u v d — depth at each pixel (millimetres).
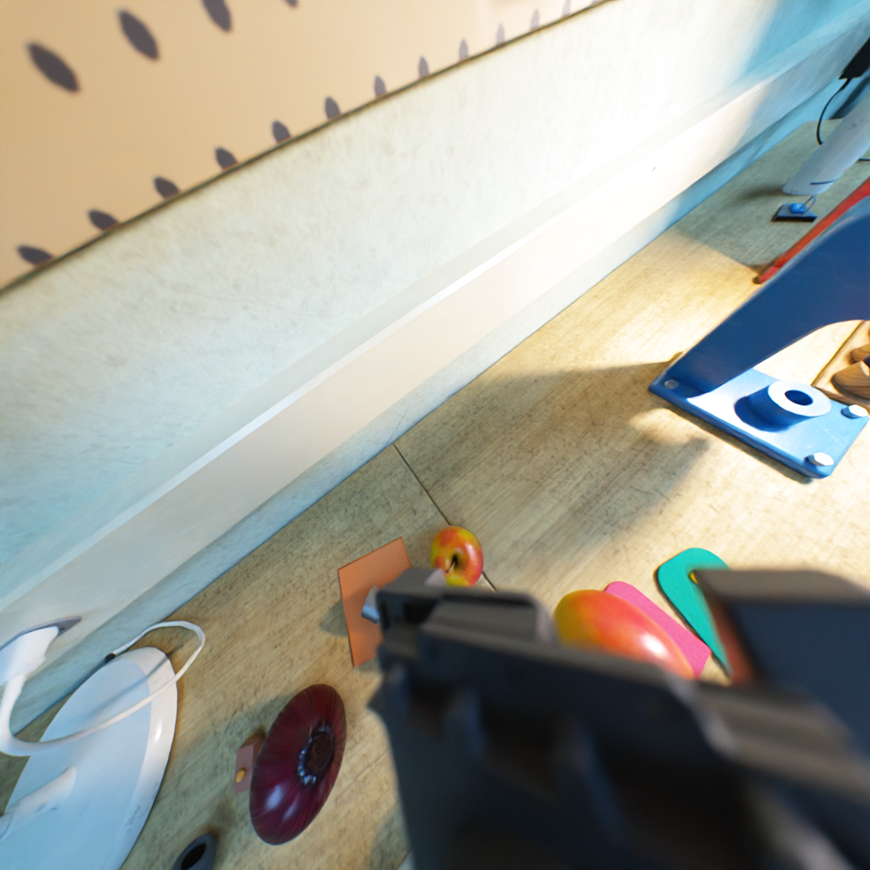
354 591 254
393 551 266
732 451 235
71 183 63
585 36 140
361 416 210
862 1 322
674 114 239
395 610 68
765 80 247
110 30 54
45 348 95
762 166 484
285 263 129
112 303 99
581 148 197
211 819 187
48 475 124
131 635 274
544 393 325
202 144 72
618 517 232
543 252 210
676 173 260
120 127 62
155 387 129
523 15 97
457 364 316
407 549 264
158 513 146
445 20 85
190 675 248
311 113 82
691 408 257
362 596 250
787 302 171
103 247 88
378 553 269
